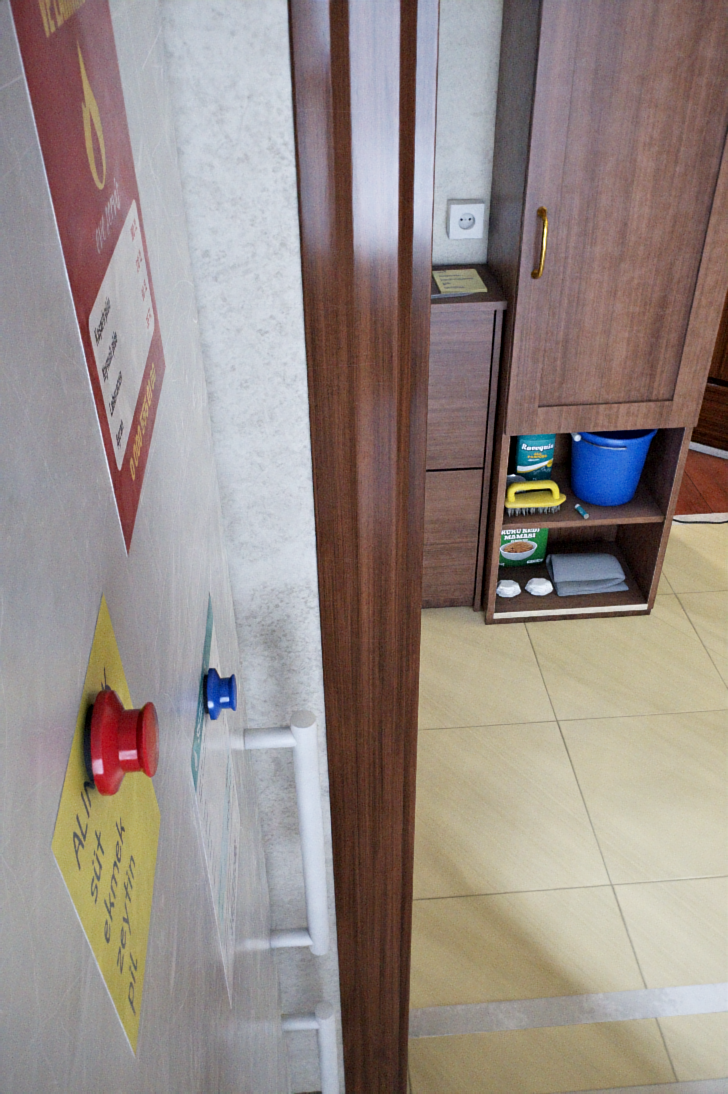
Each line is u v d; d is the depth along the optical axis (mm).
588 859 1930
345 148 648
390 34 608
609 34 1690
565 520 2358
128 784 309
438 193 2156
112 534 308
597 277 1958
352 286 705
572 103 1754
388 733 996
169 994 365
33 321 230
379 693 960
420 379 770
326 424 778
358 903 1181
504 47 1944
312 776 802
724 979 1717
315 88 628
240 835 694
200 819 479
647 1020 1658
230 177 666
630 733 2210
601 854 1941
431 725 2239
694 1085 1568
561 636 2495
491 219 2167
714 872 1900
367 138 644
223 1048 524
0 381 203
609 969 1736
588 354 2061
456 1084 1574
